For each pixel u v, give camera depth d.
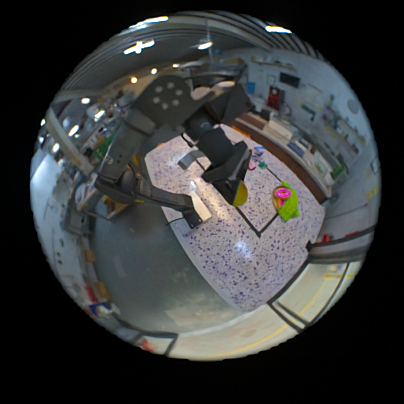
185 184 0.639
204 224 0.502
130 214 1.430
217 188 0.208
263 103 1.740
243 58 1.132
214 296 0.742
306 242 0.342
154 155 0.837
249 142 0.817
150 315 0.432
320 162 0.559
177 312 0.564
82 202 0.650
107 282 0.624
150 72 2.465
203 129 0.140
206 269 0.378
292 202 0.439
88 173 0.899
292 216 0.443
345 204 0.470
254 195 0.557
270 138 0.761
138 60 0.746
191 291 0.800
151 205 1.498
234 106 0.115
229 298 0.273
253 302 0.229
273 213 0.486
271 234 0.428
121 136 0.102
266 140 0.835
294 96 1.090
